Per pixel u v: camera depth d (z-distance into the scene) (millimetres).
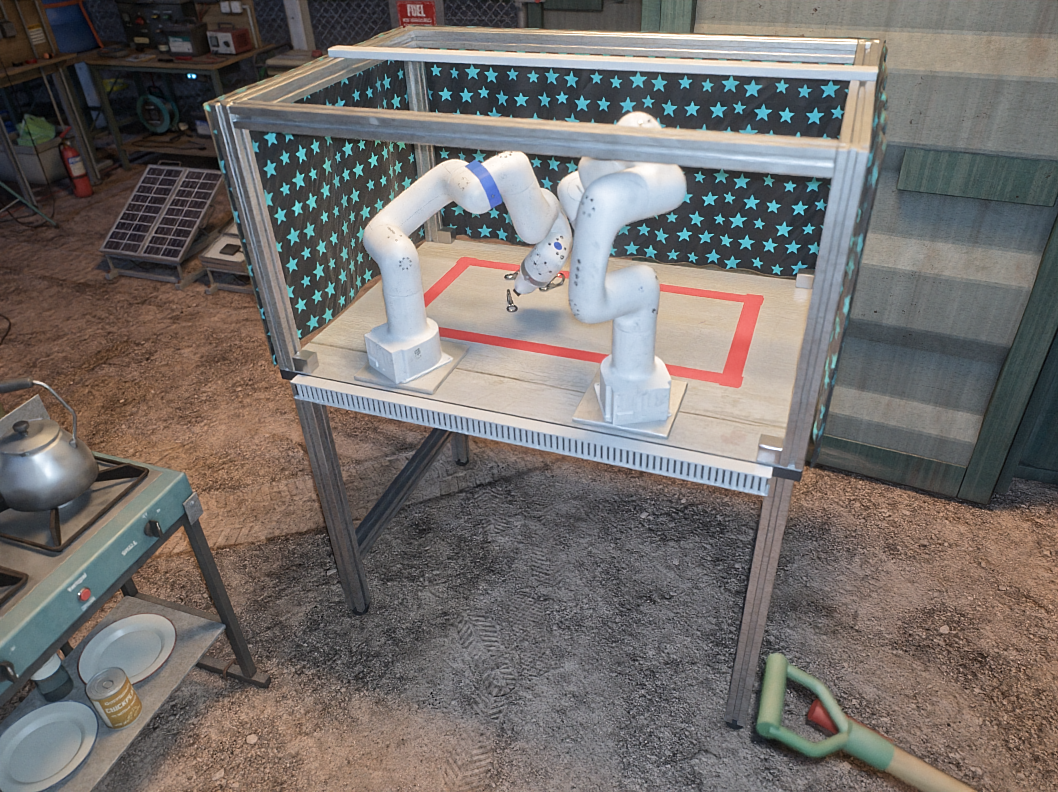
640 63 1453
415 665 2019
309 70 1575
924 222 2070
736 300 1872
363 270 1996
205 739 1871
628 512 2450
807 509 2430
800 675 1107
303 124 1345
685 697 1913
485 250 2164
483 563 2299
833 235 1128
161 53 5063
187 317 3624
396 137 1285
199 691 1981
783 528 1457
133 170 5421
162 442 2844
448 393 1598
